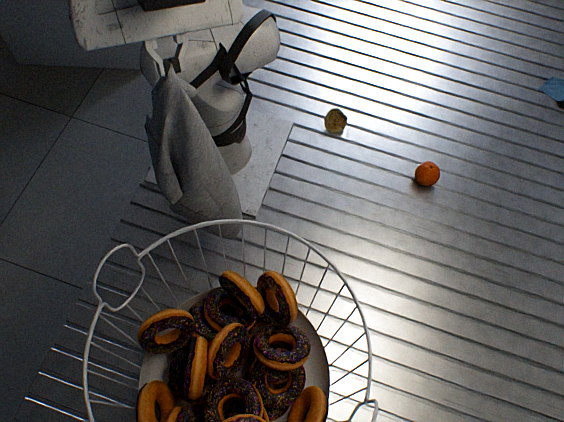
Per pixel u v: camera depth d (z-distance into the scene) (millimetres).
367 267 1109
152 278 1088
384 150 1247
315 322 1050
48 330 1780
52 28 2099
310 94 1313
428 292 1090
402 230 1154
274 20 938
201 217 890
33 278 1860
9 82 2248
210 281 1078
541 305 1089
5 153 2088
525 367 1029
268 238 1129
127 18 572
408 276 1117
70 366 989
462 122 1296
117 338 1017
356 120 1284
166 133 706
